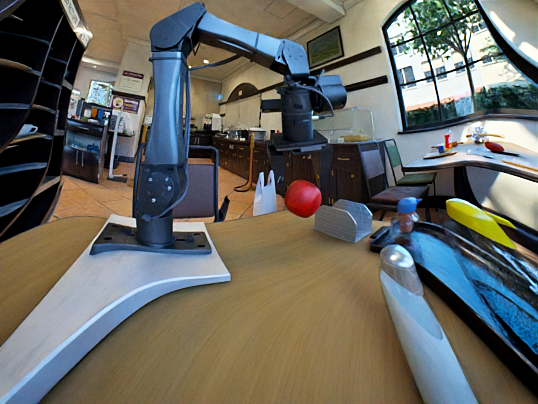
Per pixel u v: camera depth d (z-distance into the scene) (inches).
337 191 71.68
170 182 9.40
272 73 188.51
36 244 7.09
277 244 11.41
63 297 5.02
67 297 5.00
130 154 149.95
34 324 4.75
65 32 35.89
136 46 183.41
